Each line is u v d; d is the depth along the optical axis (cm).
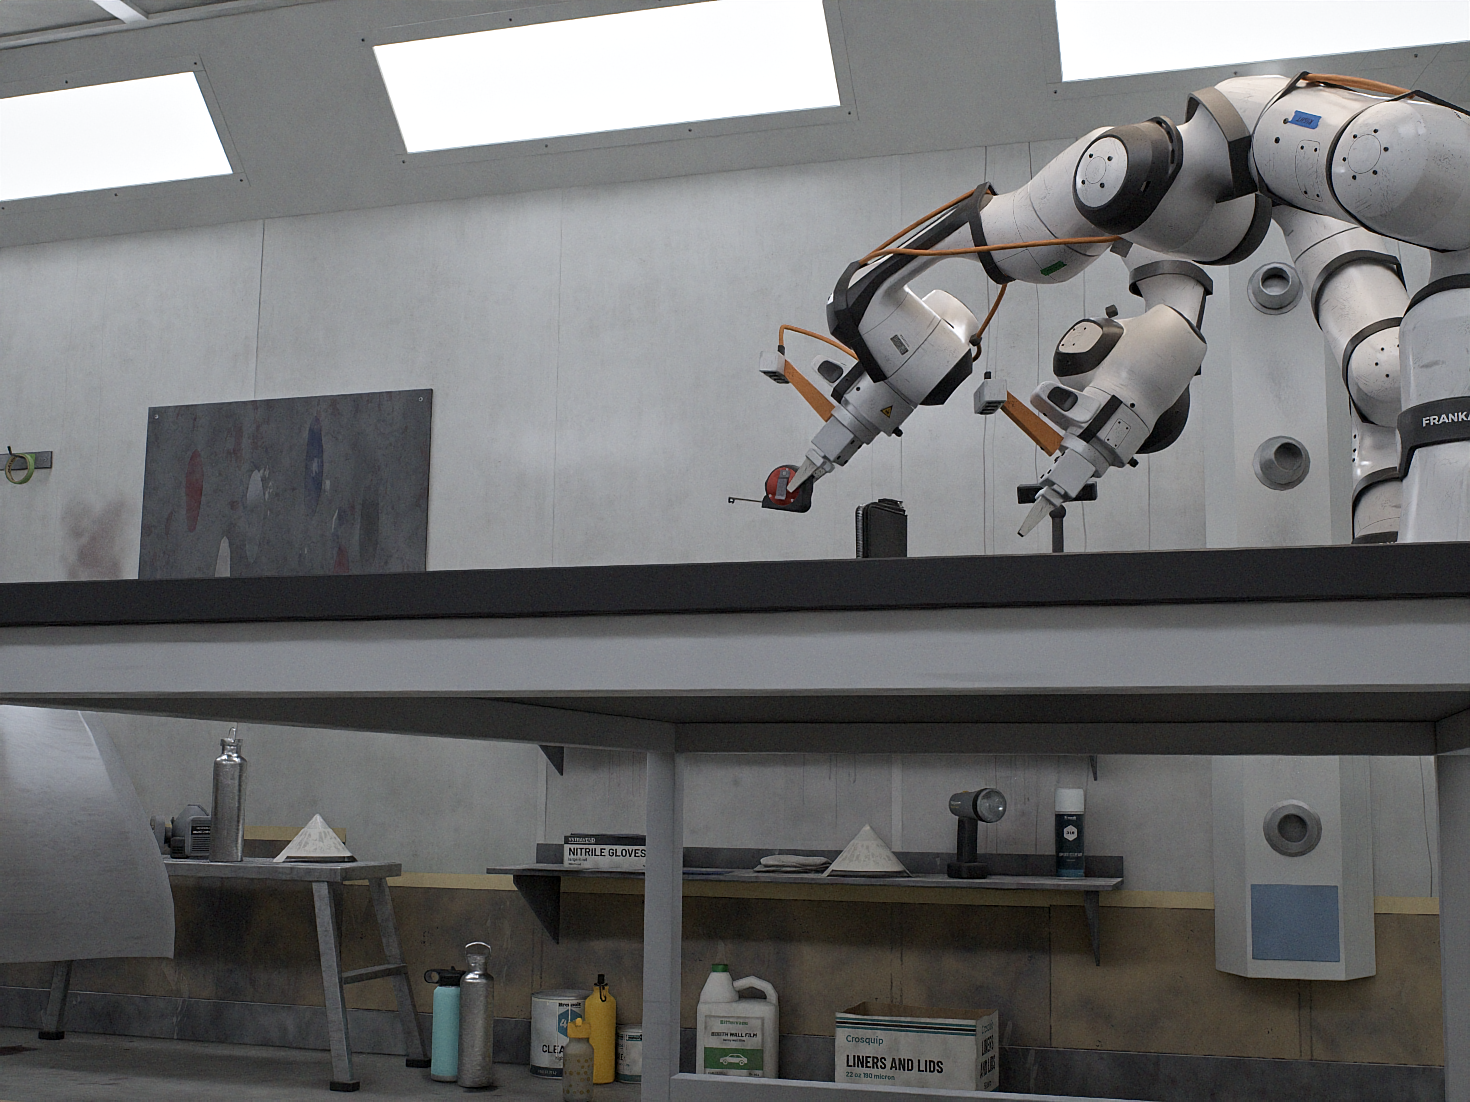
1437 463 133.9
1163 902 382.0
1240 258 170.5
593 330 443.4
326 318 468.0
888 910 400.1
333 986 386.7
